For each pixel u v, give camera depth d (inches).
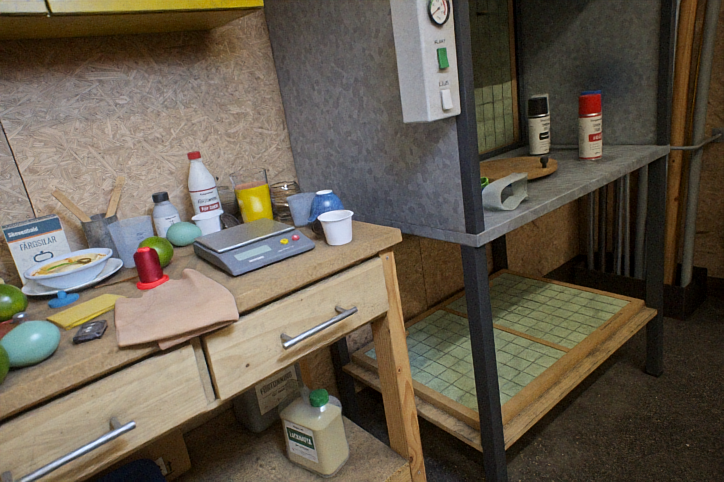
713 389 70.66
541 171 56.68
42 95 45.38
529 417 54.17
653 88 64.38
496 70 73.71
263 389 55.04
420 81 37.57
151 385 31.11
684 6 80.79
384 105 46.80
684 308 86.73
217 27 54.32
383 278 42.38
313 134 57.12
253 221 46.02
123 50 48.94
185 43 52.45
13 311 34.45
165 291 35.65
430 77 37.42
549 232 102.50
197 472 51.46
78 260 41.29
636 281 91.40
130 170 50.68
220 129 55.92
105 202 49.65
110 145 49.27
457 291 86.43
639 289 91.44
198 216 49.20
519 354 63.73
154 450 49.42
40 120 45.52
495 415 48.91
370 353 68.94
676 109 84.73
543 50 73.63
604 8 65.96
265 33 57.85
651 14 62.27
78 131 47.45
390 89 45.59
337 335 39.98
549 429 67.46
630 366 77.73
